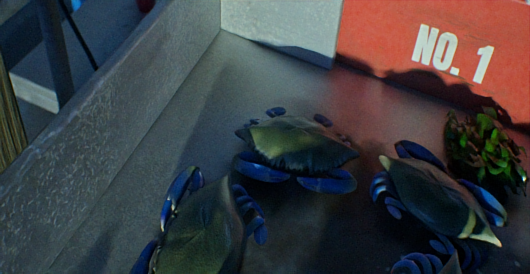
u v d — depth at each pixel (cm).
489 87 59.6
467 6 55.8
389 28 60.7
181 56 58.9
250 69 64.1
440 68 60.7
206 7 62.1
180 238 43.8
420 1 57.6
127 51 48.1
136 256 46.6
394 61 62.7
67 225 45.9
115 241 47.4
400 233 50.3
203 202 46.2
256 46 67.0
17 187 38.4
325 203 51.8
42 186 41.2
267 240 48.7
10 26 210.3
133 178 52.1
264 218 49.8
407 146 55.4
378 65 63.8
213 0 63.5
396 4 58.9
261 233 47.0
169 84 57.8
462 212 48.7
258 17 65.1
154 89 54.7
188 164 53.8
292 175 53.9
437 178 50.6
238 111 59.2
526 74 57.1
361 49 63.6
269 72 64.0
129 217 49.2
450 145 56.5
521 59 56.5
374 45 62.6
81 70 118.1
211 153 54.9
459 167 55.8
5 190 37.5
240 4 65.2
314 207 51.5
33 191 40.3
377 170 55.2
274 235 49.0
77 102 43.3
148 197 50.8
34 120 122.1
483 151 55.1
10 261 39.9
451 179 51.1
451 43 58.6
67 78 97.1
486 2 54.9
